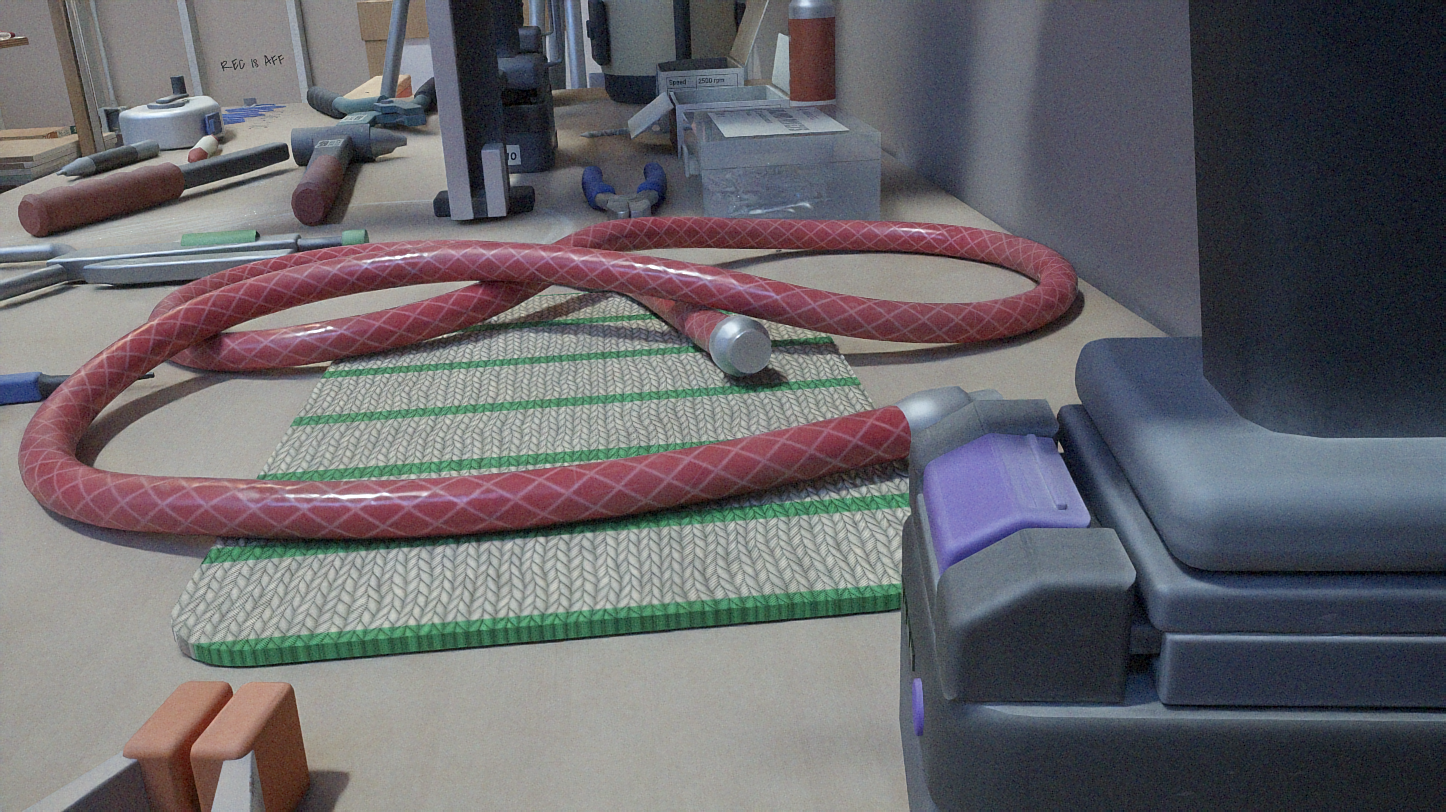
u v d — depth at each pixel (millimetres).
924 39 771
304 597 279
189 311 436
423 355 449
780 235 580
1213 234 166
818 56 804
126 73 4707
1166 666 152
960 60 698
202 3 4646
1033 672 154
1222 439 158
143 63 4701
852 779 217
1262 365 158
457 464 349
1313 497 144
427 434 373
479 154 708
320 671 258
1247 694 152
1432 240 147
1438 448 152
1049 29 557
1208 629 150
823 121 666
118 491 312
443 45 656
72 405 381
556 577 283
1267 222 150
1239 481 146
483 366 434
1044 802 155
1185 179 437
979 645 153
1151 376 181
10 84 4680
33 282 571
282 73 4764
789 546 292
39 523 334
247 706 208
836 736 229
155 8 4636
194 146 976
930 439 206
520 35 1197
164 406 422
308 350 438
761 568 283
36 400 431
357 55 4768
